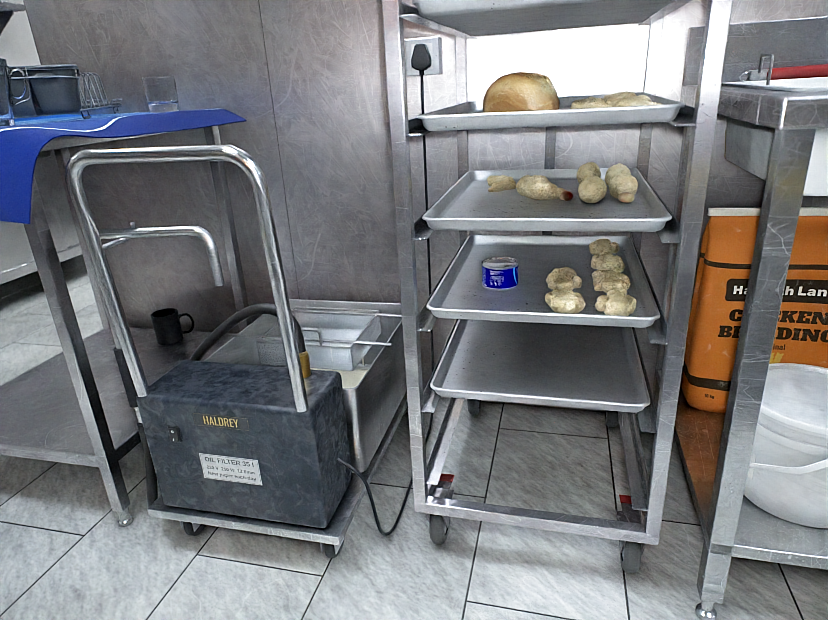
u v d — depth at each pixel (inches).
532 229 37.01
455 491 55.23
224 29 61.34
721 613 41.49
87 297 116.17
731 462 35.83
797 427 36.67
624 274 44.23
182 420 43.83
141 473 60.69
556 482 55.65
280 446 42.31
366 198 64.39
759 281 31.48
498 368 47.25
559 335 52.56
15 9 124.27
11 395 62.00
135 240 74.49
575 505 52.56
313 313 63.98
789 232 30.22
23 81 48.38
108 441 50.46
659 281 59.71
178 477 46.30
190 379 46.12
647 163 53.30
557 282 44.27
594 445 60.82
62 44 66.75
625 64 53.18
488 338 52.81
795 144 28.69
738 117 34.57
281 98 62.58
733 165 54.04
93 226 38.31
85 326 101.26
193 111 59.15
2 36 133.47
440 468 45.88
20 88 48.58
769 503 40.18
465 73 54.38
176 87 65.18
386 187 63.33
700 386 52.23
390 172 62.59
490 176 53.01
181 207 70.90
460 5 33.15
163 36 63.33
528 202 45.47
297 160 64.78
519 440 62.38
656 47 49.72
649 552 47.02
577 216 40.11
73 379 47.65
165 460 45.94
